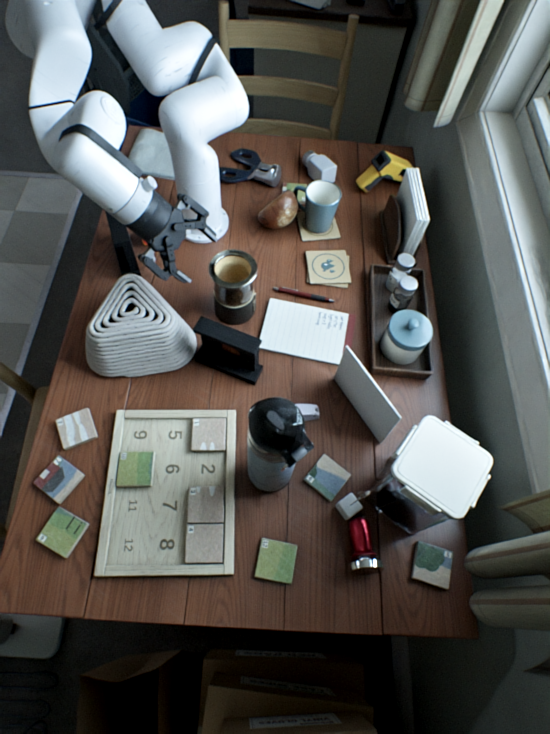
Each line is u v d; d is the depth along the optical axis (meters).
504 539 0.812
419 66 0.963
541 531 0.611
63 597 0.715
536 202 0.877
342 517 0.794
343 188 1.159
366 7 1.562
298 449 0.602
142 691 1.279
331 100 1.376
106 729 1.101
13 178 2.147
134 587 0.727
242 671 1.085
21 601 0.710
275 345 0.932
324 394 0.898
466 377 1.010
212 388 0.891
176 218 0.762
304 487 0.814
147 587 0.728
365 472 0.832
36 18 0.661
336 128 1.437
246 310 0.928
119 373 0.877
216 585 0.735
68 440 0.818
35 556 0.740
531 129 0.924
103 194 0.654
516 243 0.831
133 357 0.854
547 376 0.708
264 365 0.919
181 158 0.868
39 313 1.815
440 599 0.743
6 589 0.716
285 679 1.082
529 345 0.754
